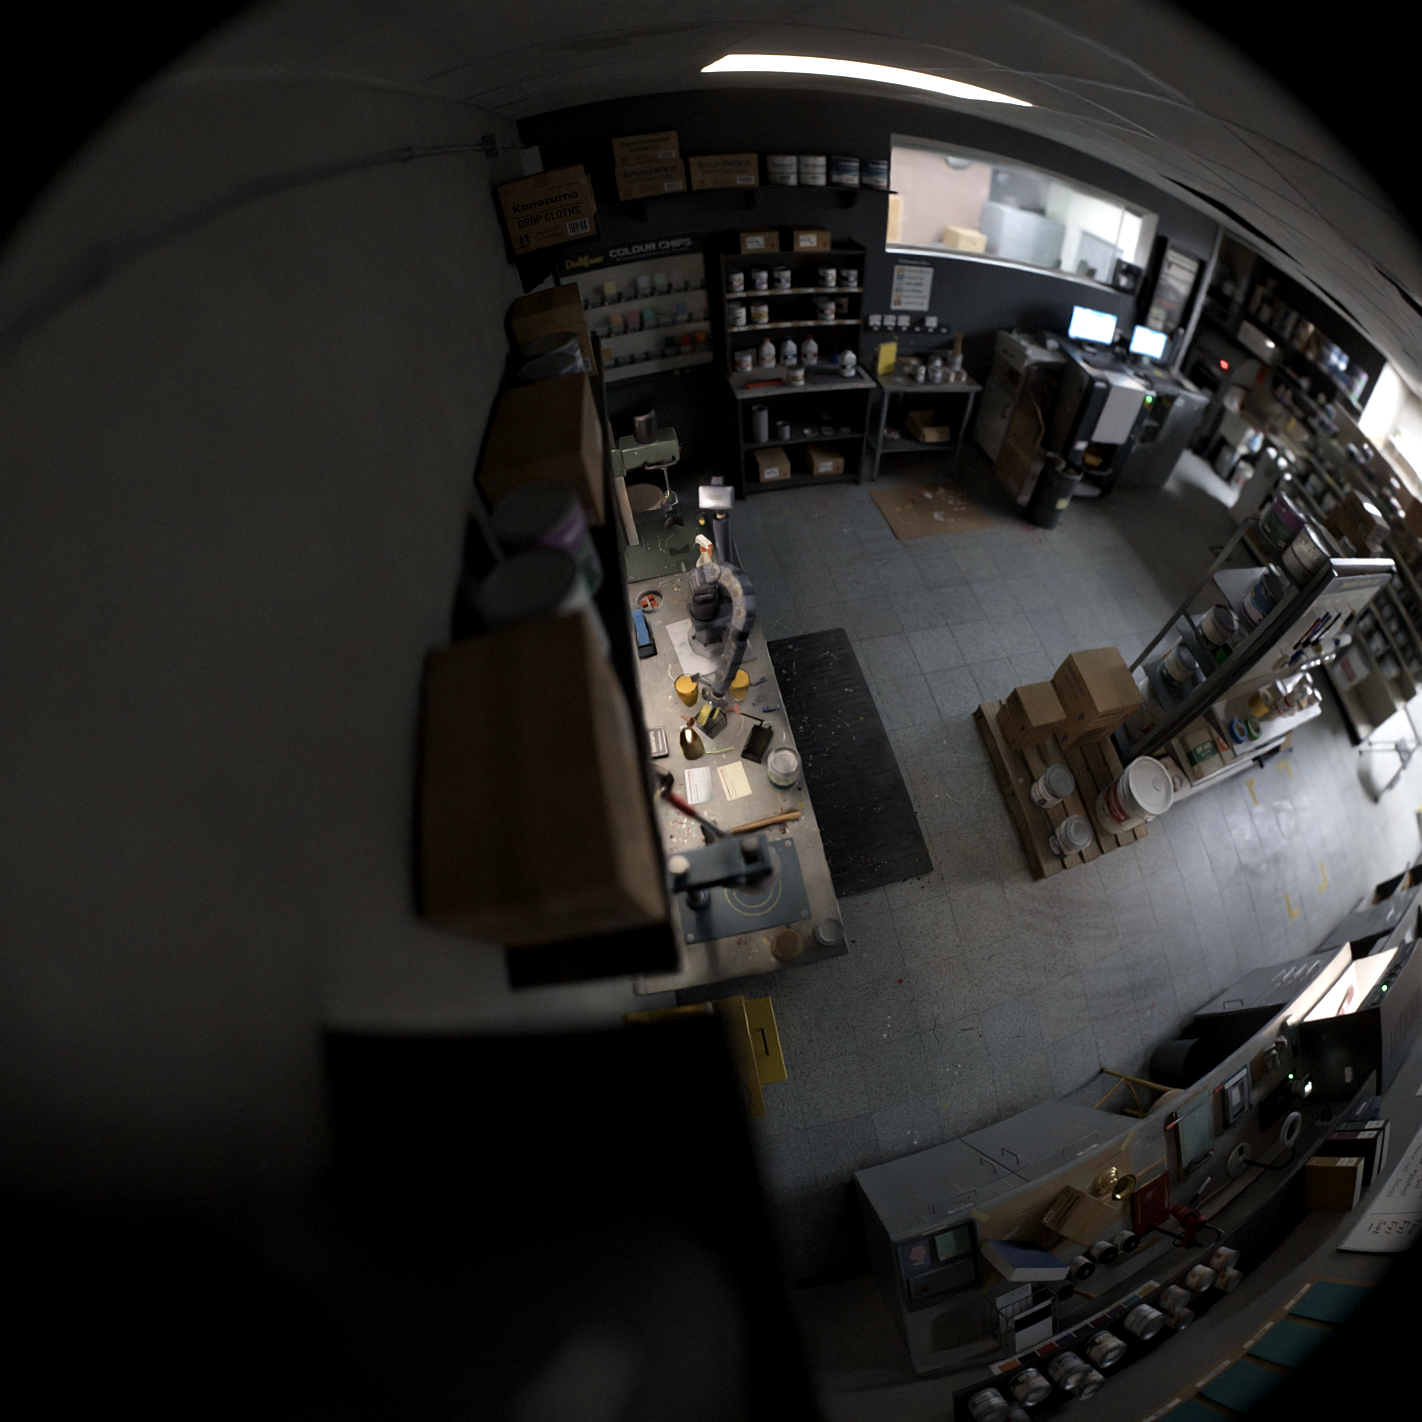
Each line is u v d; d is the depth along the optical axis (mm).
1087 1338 473
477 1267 116
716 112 1576
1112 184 1623
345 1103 291
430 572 718
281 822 346
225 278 220
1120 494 3682
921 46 407
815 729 2860
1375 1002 654
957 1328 856
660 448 1845
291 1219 76
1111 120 472
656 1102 295
